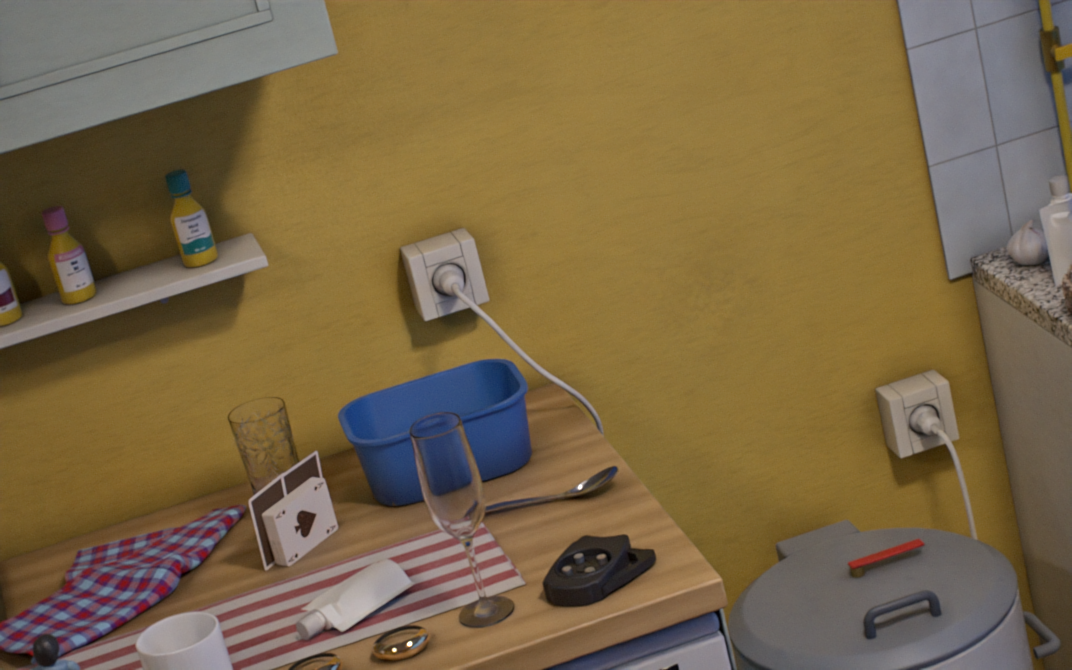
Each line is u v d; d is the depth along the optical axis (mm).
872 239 3331
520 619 2729
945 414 3375
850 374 3379
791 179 3279
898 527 3463
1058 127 3341
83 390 3132
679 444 3348
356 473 3161
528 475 3045
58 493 3162
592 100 3184
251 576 2969
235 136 3088
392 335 3209
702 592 2710
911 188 3324
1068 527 3320
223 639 2667
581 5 3146
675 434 3343
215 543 3053
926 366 3403
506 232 3206
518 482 3034
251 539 3059
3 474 3138
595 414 3203
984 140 3321
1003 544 3510
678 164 3236
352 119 3117
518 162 3184
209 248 3049
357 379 3214
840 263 3330
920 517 3467
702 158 3242
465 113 3149
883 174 3309
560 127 3184
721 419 3353
